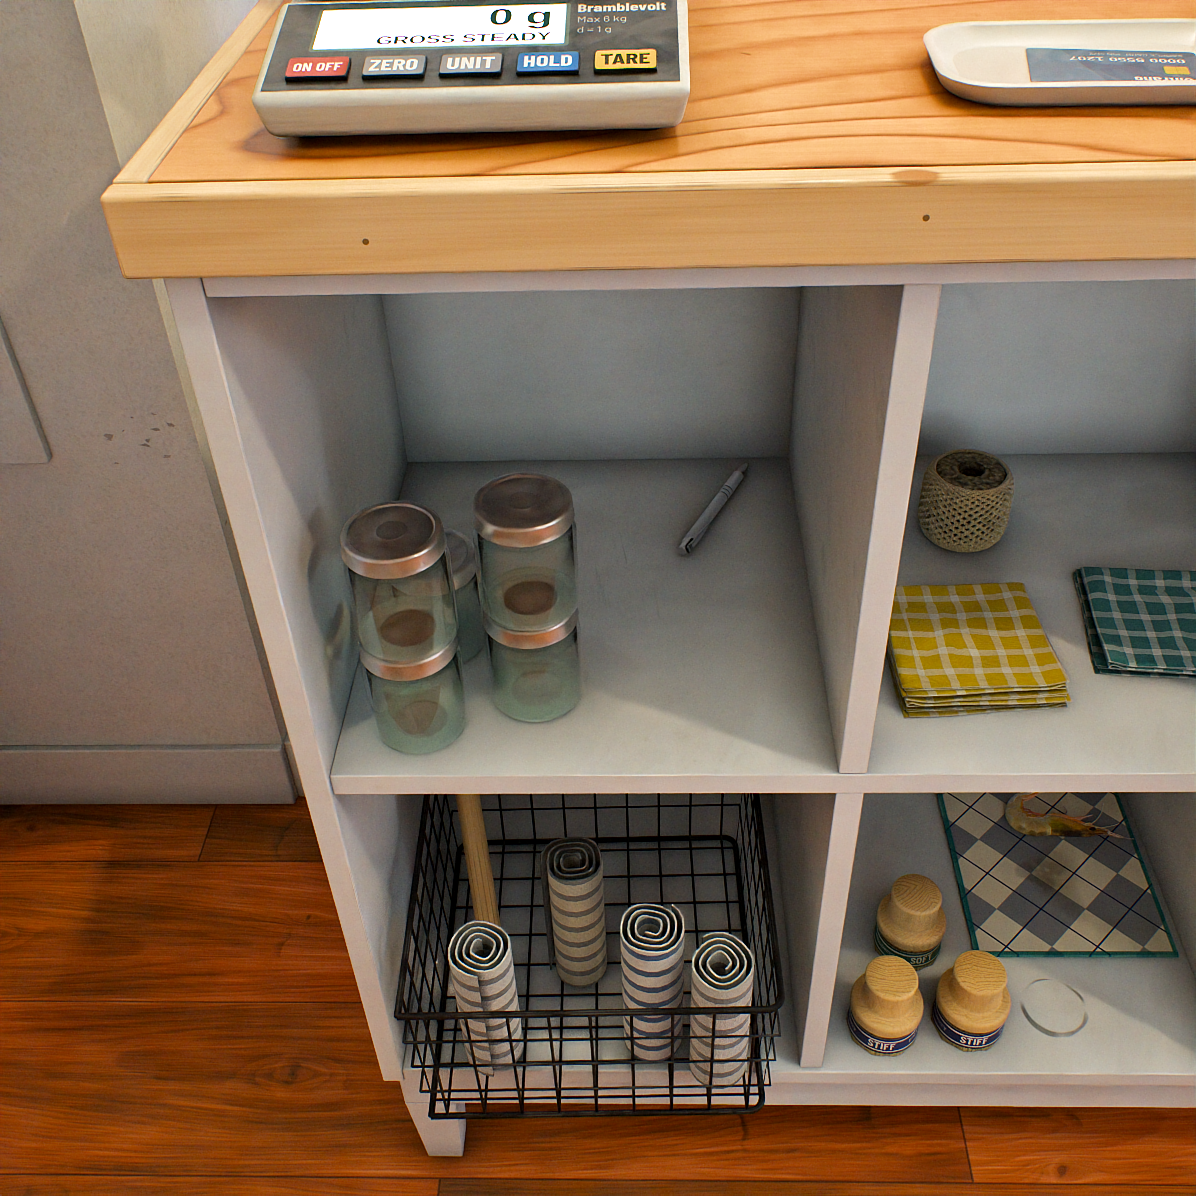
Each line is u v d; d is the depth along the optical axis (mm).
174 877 1511
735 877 1242
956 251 586
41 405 1234
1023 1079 1083
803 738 871
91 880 1511
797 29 737
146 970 1413
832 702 871
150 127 1145
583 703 904
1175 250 583
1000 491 986
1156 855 1224
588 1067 1094
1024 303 1033
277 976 1402
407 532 785
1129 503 1065
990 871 1233
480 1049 1056
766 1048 1047
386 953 1039
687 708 897
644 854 1267
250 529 719
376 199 577
